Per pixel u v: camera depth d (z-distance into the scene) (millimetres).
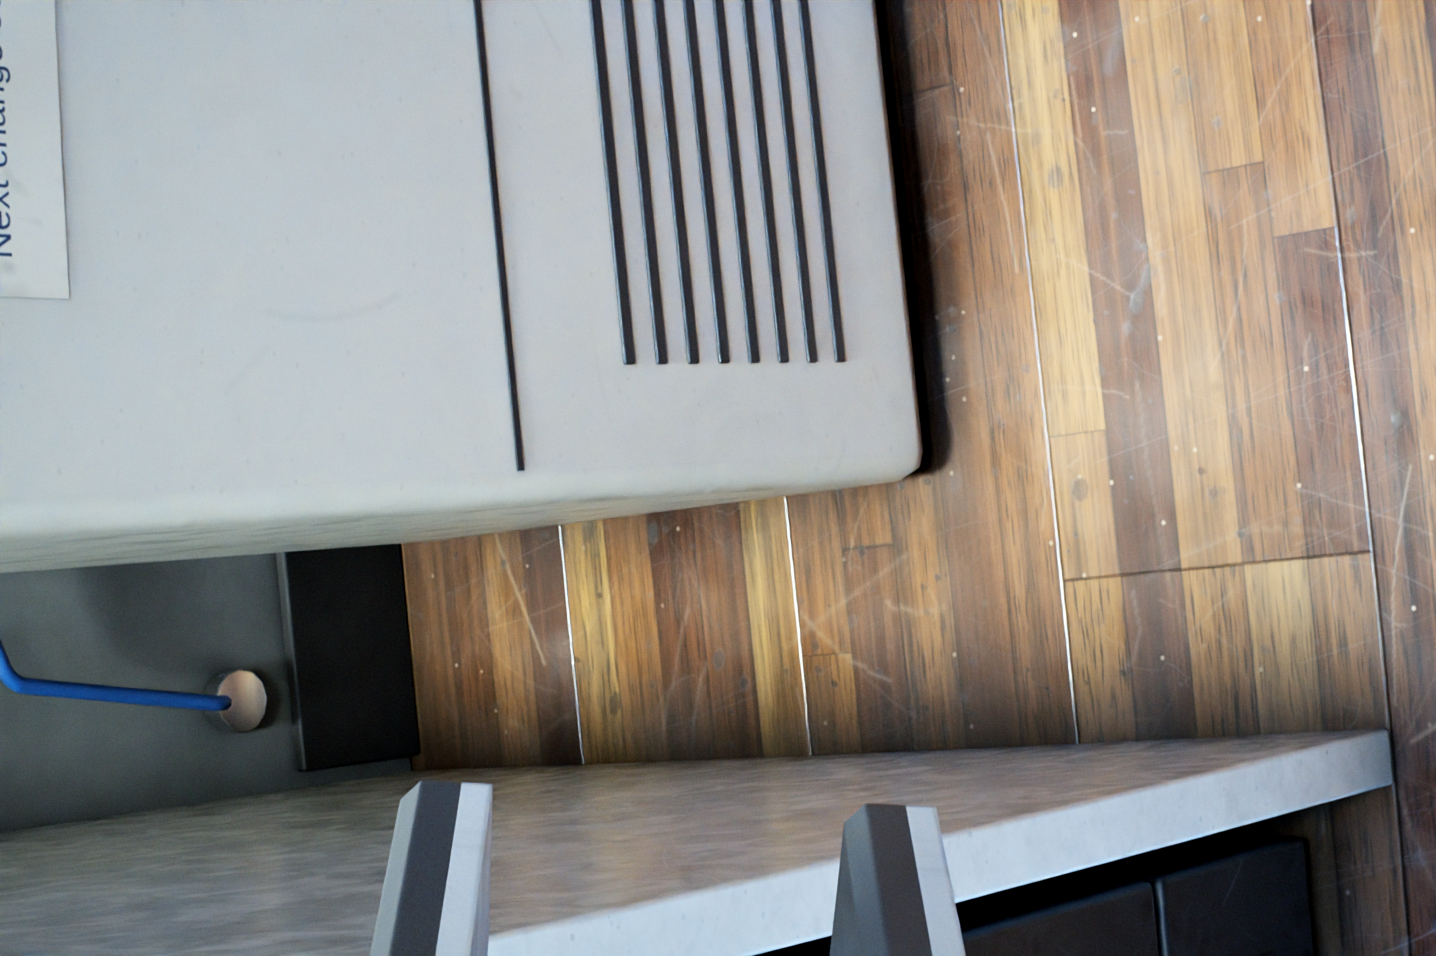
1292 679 1058
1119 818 887
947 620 1176
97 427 842
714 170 1071
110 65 858
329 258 920
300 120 916
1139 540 1106
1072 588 1130
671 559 1287
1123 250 1105
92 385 843
